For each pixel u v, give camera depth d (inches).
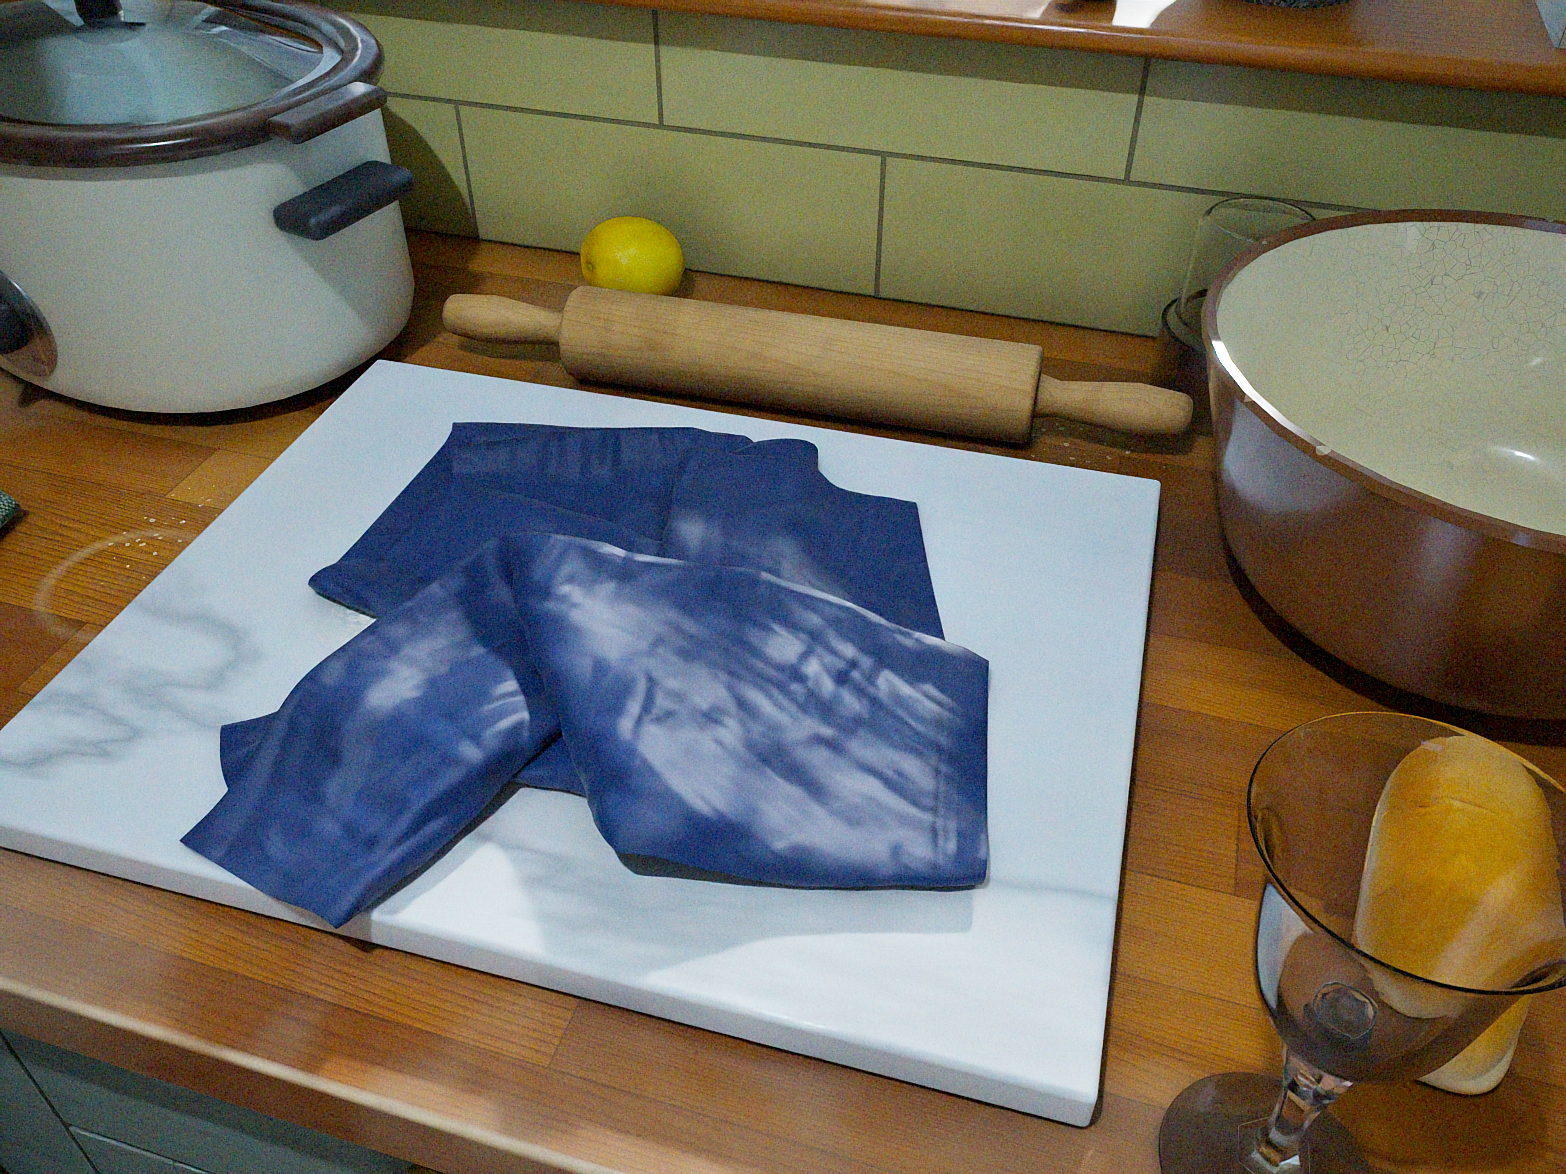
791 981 17.98
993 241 32.96
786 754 20.45
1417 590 20.14
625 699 20.34
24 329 28.84
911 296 34.59
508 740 20.31
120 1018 18.59
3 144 25.38
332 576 23.77
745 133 33.16
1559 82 26.18
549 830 20.00
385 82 35.37
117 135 25.40
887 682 21.98
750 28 31.46
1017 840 19.85
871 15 29.39
